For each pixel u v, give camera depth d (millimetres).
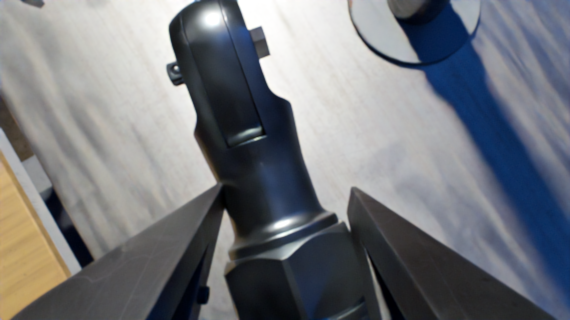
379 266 96
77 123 462
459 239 460
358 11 479
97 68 470
